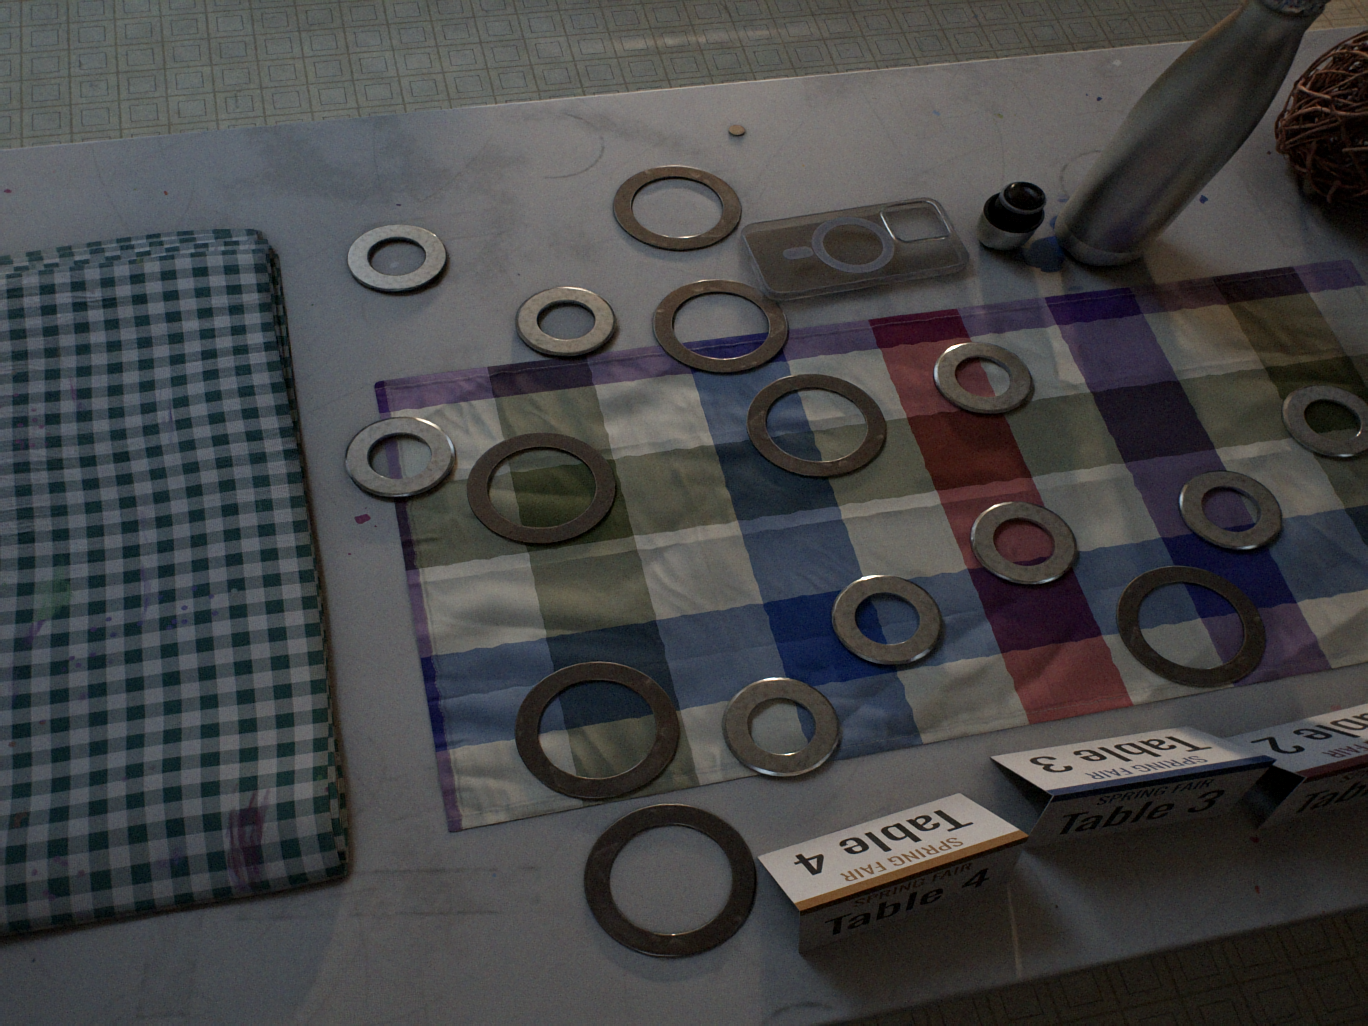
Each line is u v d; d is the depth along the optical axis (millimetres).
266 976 527
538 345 692
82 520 615
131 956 527
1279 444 701
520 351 696
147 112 1688
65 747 559
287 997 524
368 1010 524
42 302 672
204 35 1768
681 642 615
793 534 650
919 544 652
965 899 564
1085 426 697
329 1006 523
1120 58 852
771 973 543
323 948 534
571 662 606
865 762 593
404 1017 523
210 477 629
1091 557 656
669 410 682
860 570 642
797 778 587
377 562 626
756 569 638
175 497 624
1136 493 678
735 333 713
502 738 585
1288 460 696
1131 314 740
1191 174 646
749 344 709
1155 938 562
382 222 734
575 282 722
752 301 723
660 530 645
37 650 581
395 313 702
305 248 720
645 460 665
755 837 571
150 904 533
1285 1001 1223
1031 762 580
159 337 669
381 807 566
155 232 718
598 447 667
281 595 602
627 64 1801
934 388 702
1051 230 769
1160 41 1911
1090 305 741
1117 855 580
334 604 613
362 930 539
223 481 628
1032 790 592
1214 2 1966
